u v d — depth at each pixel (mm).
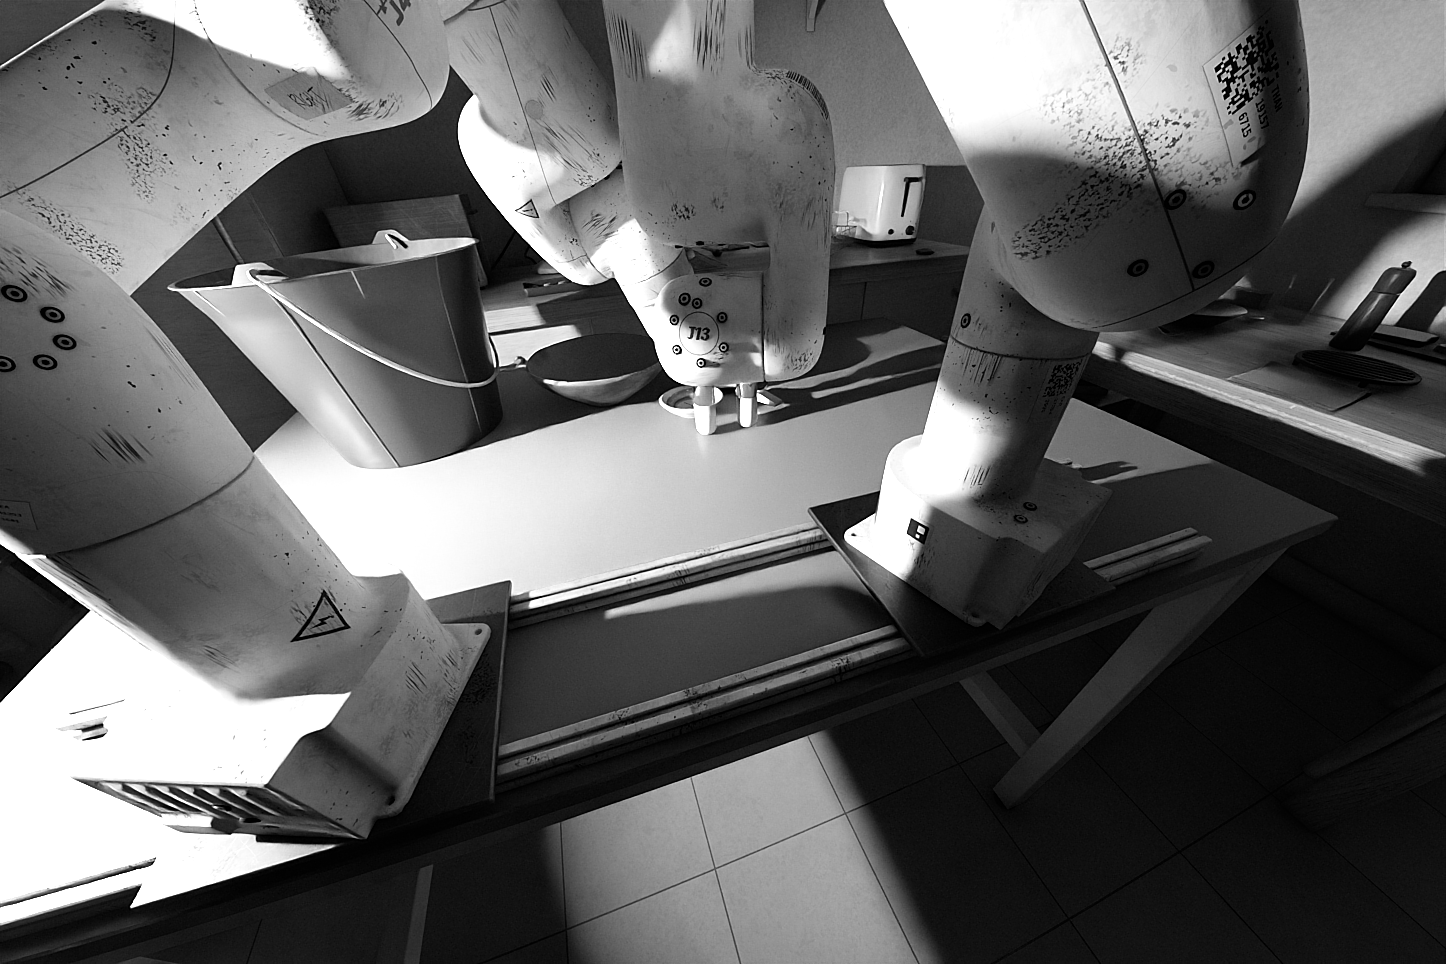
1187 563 381
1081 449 535
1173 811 905
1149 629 569
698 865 885
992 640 331
